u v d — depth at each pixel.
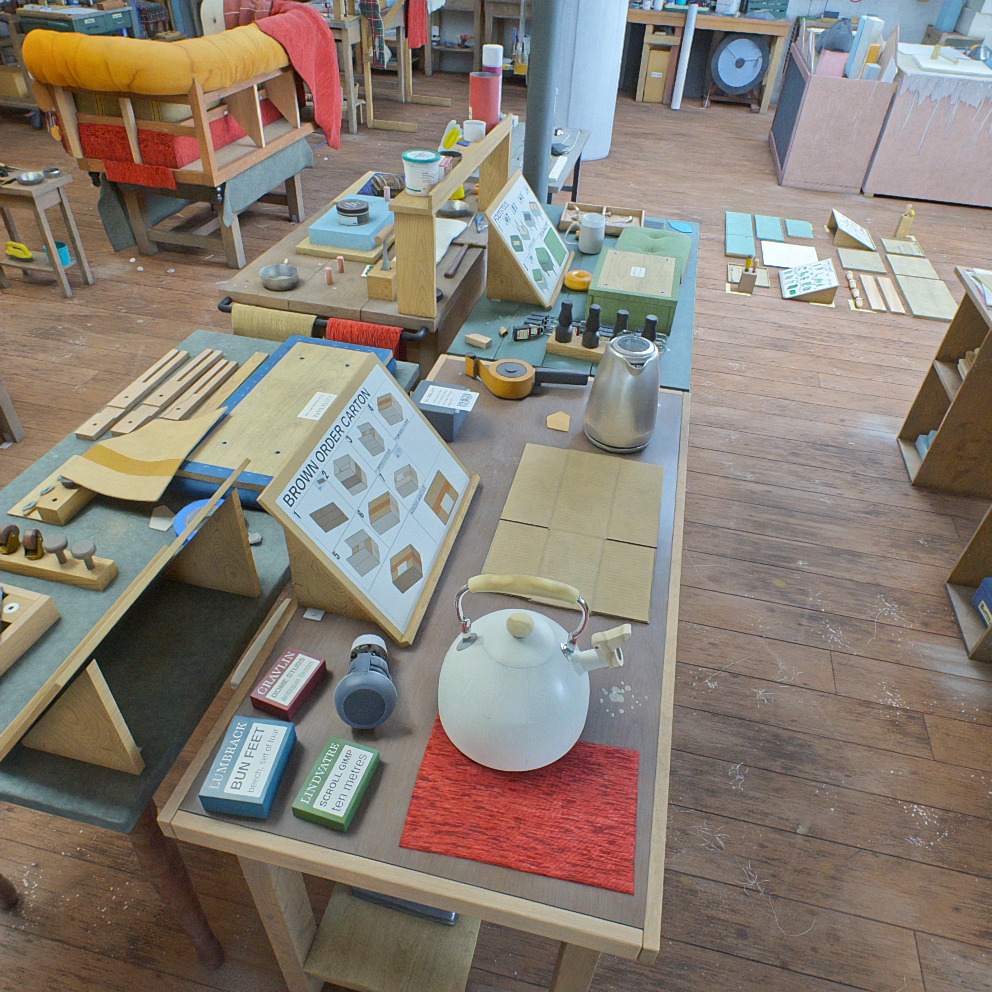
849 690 2.178
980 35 7.310
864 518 2.799
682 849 1.789
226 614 1.276
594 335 1.961
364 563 1.170
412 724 1.082
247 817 0.964
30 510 1.438
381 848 0.941
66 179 3.681
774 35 8.113
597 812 0.991
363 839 0.949
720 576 2.519
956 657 2.295
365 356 1.864
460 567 1.336
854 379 3.625
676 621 1.262
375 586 1.172
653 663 1.190
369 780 1.005
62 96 3.662
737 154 6.760
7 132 6.162
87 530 1.420
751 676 2.198
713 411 3.333
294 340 1.909
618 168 6.227
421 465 1.385
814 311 4.212
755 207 5.605
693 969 1.590
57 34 3.454
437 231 2.516
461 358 1.926
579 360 1.990
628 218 2.804
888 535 2.729
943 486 2.943
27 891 1.644
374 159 6.081
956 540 2.727
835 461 3.078
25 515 1.430
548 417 1.725
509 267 2.191
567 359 1.991
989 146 5.553
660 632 1.241
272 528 1.450
